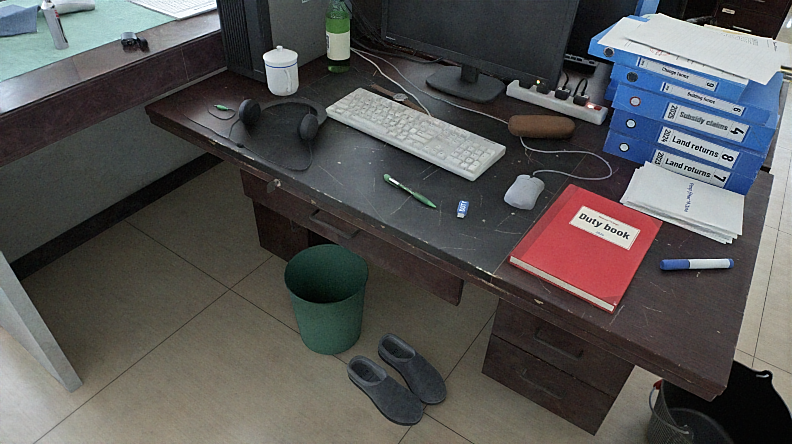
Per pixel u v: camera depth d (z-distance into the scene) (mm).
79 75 1186
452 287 1053
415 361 1577
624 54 1102
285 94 1368
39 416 1465
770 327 1824
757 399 1416
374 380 1594
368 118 1258
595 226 996
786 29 4219
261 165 1146
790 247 2153
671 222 1042
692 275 936
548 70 1260
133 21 1439
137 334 1696
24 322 1312
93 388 1542
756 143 1048
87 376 1571
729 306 883
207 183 2315
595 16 1343
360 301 1576
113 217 2067
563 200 1053
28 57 1250
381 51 1596
